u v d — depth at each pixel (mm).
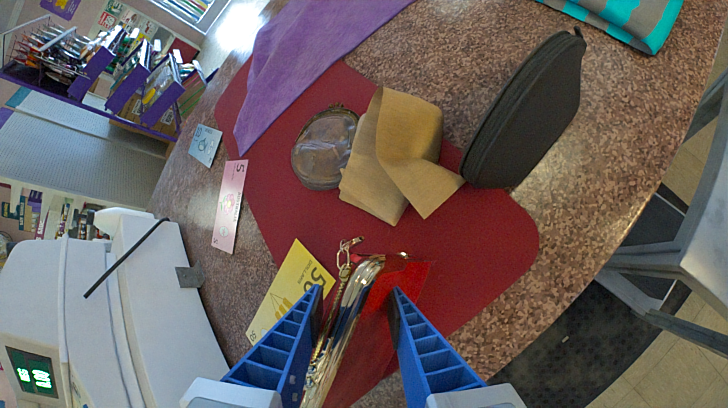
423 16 252
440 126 192
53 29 903
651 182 125
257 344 82
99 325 215
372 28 282
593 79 156
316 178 254
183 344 263
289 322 99
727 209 156
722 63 522
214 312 328
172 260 355
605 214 141
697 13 101
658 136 125
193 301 328
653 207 548
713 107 237
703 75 103
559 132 155
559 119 143
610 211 139
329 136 259
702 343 270
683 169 644
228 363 295
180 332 274
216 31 3459
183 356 251
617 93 145
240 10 3148
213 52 3206
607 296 739
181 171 479
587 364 712
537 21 187
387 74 258
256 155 334
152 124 1419
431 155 192
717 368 392
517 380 833
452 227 192
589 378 690
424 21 249
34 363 140
